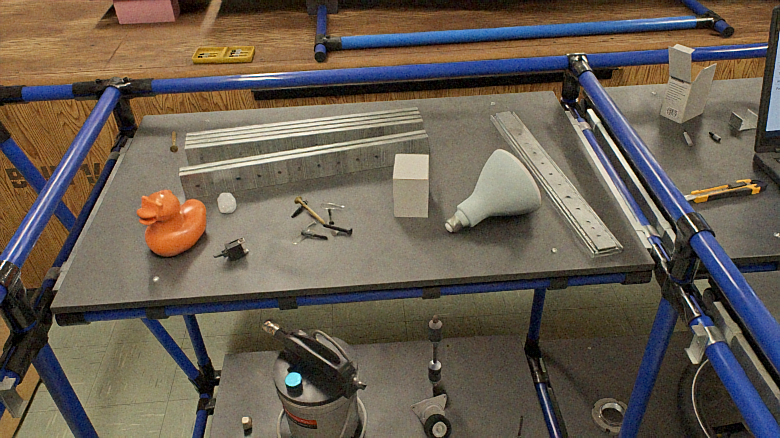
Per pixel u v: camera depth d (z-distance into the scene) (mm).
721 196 966
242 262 887
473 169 1053
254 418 1556
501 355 1687
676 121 1154
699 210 949
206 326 2008
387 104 1241
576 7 1865
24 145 1693
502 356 1684
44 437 1712
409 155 964
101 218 977
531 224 934
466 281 855
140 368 1885
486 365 1662
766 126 1021
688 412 1488
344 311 2041
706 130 1128
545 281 873
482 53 1632
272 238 927
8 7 2003
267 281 855
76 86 1161
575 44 1658
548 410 1568
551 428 1531
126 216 979
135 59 1665
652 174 896
